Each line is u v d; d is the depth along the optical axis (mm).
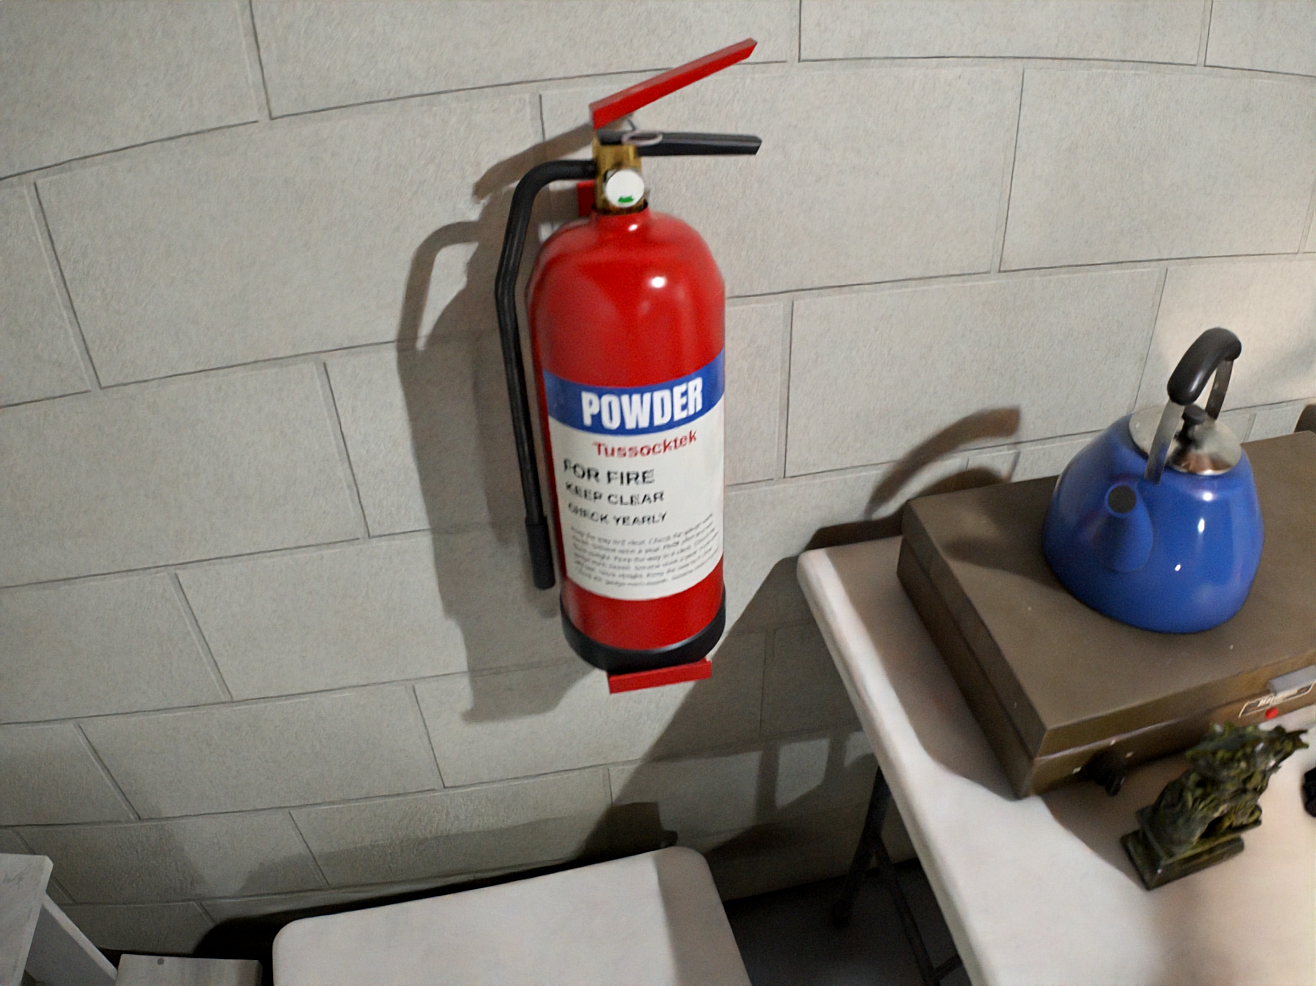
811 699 1171
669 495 728
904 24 710
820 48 713
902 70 733
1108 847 678
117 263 710
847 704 1190
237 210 707
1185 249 878
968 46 728
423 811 1175
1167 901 631
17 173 647
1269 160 831
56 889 1180
